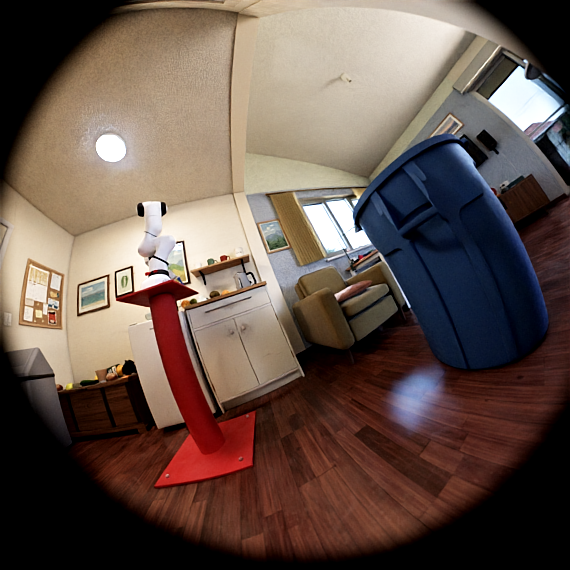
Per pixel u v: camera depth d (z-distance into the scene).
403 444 0.268
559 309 0.211
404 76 1.494
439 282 0.452
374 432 0.364
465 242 0.366
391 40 1.051
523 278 0.273
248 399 0.933
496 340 0.302
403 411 0.393
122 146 0.875
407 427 0.319
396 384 0.558
